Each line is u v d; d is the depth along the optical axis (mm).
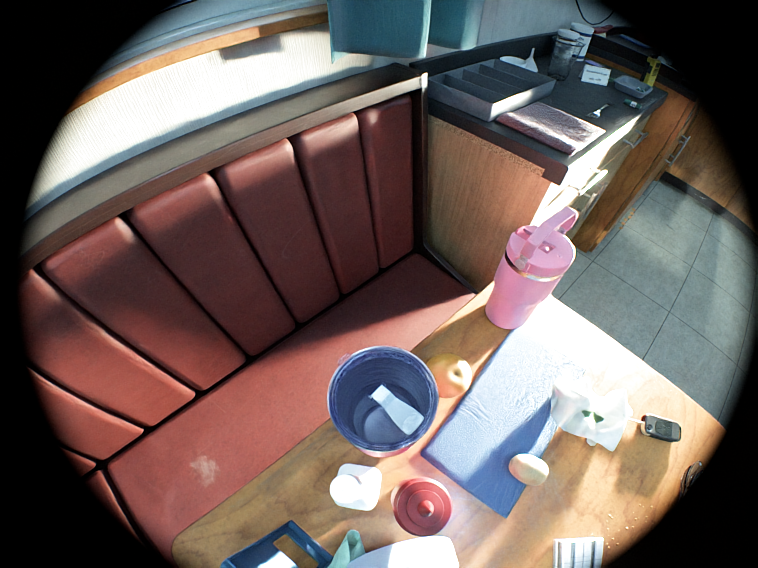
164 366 651
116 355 549
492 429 459
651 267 1611
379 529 384
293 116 521
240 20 461
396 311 921
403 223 936
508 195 751
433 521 253
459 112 719
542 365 518
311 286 823
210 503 623
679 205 1947
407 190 860
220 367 765
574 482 414
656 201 1958
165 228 492
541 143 645
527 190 703
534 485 390
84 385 528
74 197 403
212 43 407
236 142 476
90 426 579
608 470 420
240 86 510
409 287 972
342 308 925
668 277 1572
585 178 880
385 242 931
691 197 2013
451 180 859
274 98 567
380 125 669
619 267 1607
